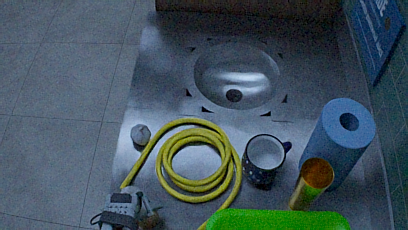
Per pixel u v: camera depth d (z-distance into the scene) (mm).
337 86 1017
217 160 878
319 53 1089
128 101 970
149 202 704
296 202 771
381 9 774
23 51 2327
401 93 701
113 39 2384
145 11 2549
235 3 1150
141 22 2481
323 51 1095
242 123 939
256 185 843
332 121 703
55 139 1943
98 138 1955
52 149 1907
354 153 686
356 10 938
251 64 1137
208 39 1117
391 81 751
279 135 921
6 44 2371
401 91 702
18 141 1926
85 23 2478
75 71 2222
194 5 1167
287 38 1121
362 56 928
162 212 801
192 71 1030
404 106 686
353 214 801
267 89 1096
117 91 2137
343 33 1061
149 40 1101
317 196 718
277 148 834
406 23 673
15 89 2137
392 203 703
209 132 907
